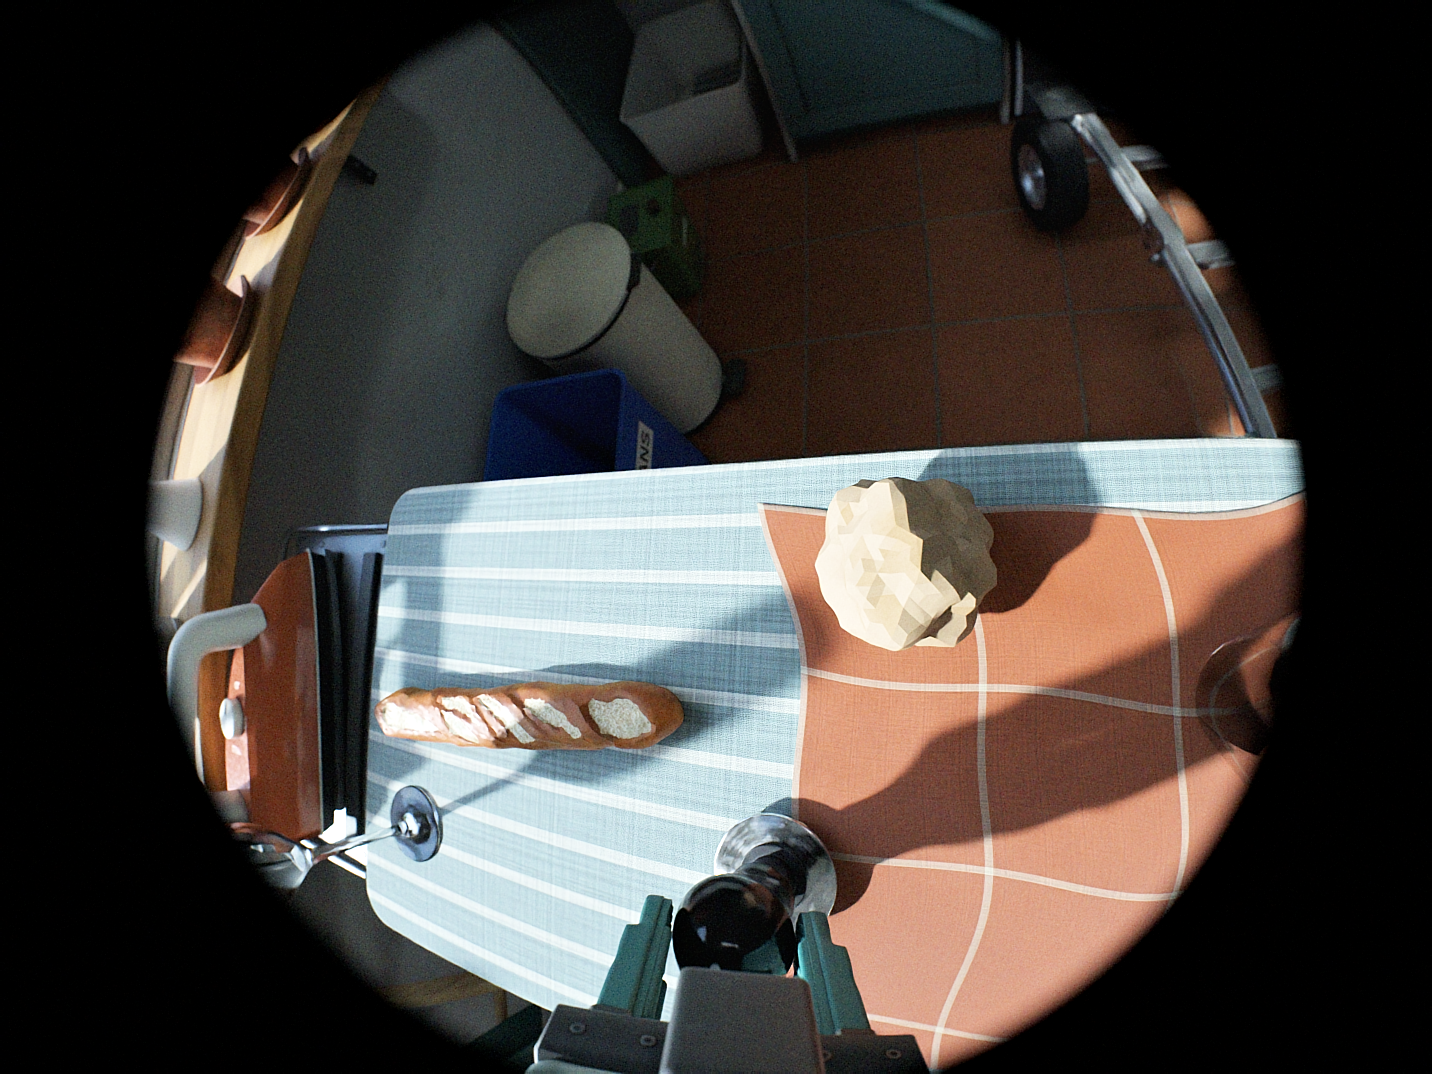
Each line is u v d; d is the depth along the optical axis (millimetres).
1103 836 202
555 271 894
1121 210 1018
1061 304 1046
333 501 715
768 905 182
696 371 1160
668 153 1397
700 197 1457
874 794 241
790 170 1358
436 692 329
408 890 342
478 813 327
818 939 168
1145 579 213
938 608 200
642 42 1364
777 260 1325
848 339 1217
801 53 1016
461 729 311
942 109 1190
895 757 241
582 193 1290
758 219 1369
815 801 250
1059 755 215
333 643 412
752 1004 98
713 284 1386
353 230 719
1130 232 1005
